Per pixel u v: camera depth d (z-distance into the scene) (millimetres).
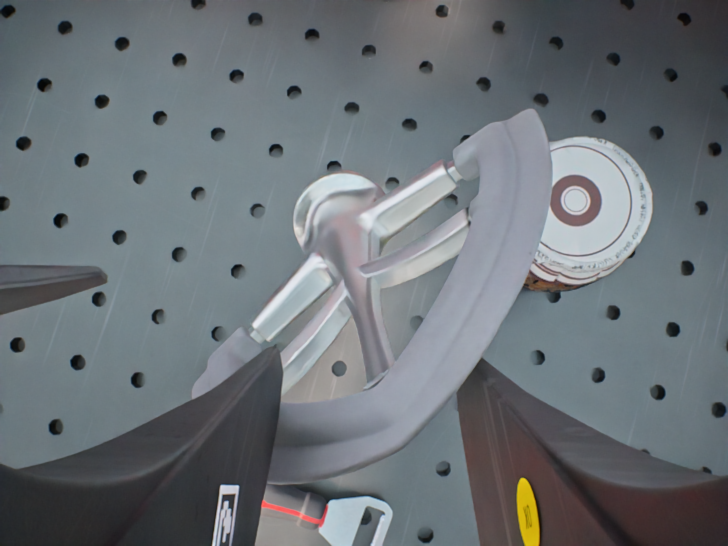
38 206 498
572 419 96
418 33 519
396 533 476
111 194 500
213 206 501
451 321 129
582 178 384
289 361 172
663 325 497
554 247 379
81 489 54
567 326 495
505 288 129
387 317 494
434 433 485
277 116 509
